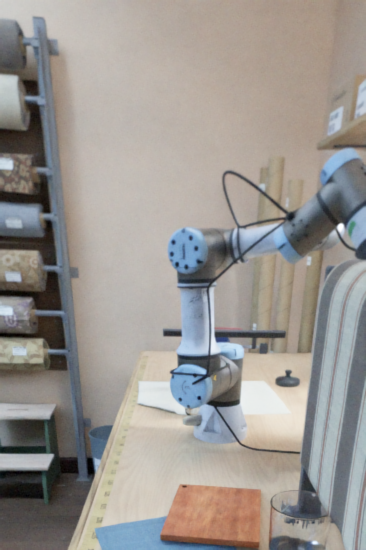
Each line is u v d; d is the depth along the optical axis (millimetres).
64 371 2997
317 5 2350
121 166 2575
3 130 2495
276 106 2492
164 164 2575
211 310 1043
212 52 2403
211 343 1063
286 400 1556
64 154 2549
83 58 2401
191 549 814
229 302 2857
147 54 2400
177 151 2554
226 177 2606
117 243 2717
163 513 918
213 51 2402
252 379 1770
